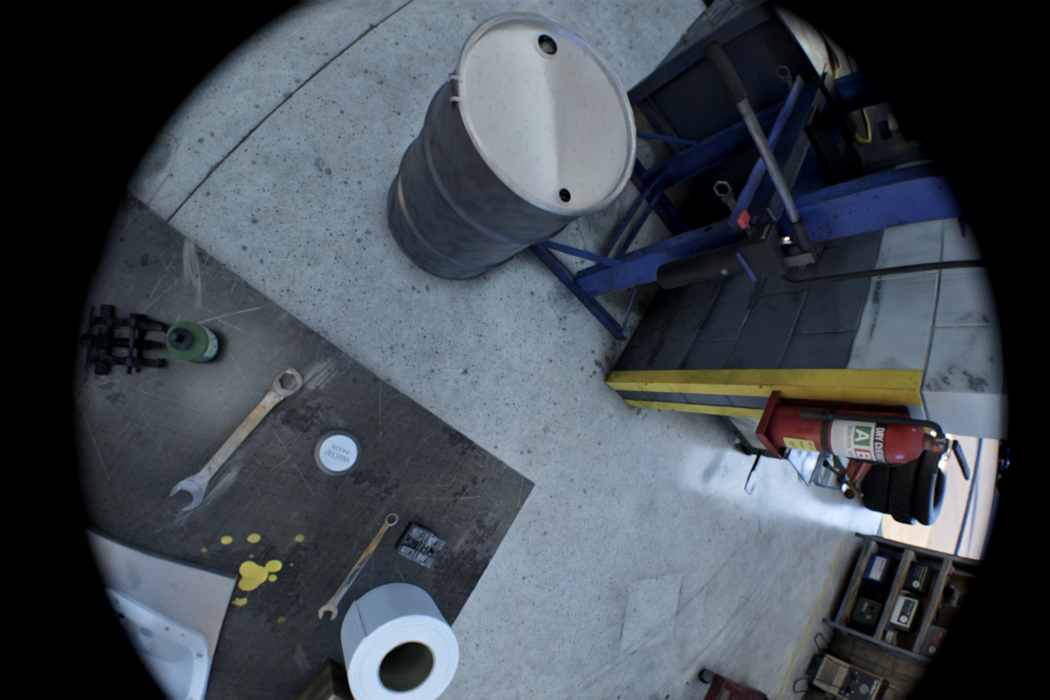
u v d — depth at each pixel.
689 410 1.675
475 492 0.682
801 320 1.265
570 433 1.827
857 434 0.979
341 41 1.226
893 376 0.938
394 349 1.420
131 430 0.438
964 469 0.843
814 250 0.901
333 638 0.578
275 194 1.190
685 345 1.631
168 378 0.458
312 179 1.240
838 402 1.093
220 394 0.490
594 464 1.909
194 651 0.459
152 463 0.453
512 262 1.626
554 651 1.867
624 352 1.926
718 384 1.377
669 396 1.672
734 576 2.574
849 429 0.998
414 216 1.178
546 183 0.872
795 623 3.128
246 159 1.134
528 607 1.776
